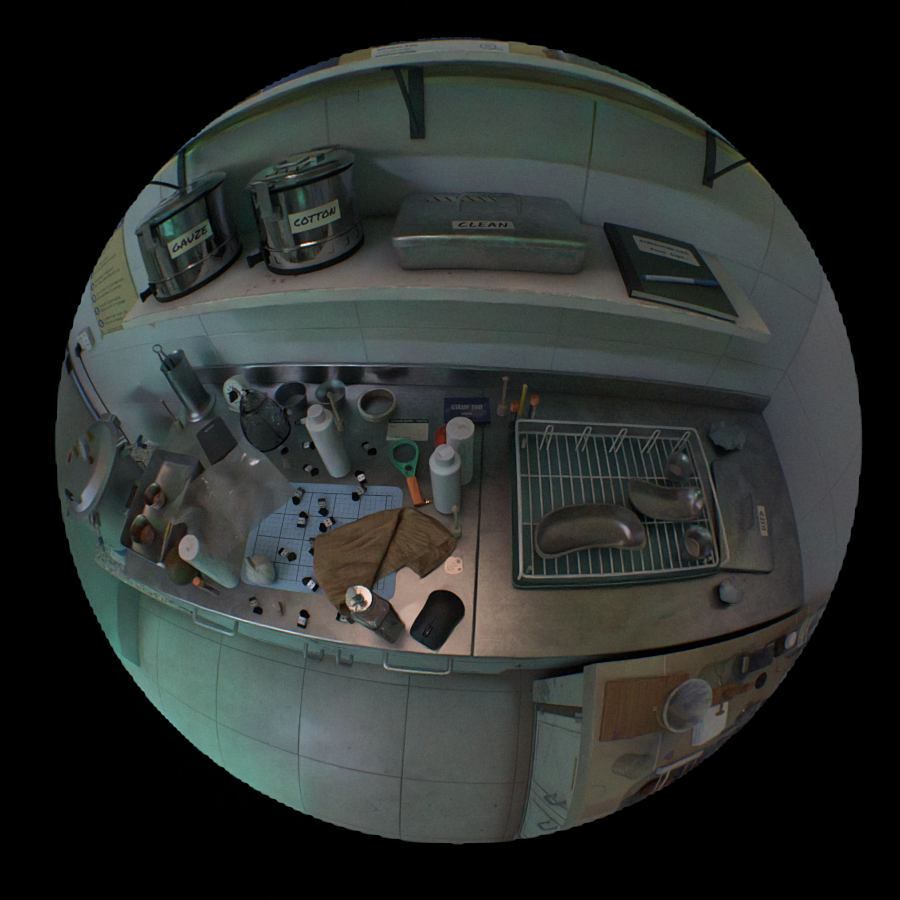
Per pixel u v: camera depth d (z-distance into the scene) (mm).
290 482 763
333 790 947
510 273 470
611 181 503
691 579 639
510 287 451
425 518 704
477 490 760
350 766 1037
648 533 665
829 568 478
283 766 984
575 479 770
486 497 751
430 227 441
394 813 898
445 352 849
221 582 602
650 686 502
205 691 1134
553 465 789
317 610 621
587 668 586
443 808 931
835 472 534
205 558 538
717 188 451
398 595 642
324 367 879
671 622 595
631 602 624
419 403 883
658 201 514
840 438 516
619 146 445
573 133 443
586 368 855
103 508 706
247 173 495
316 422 643
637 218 551
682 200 498
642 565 631
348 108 417
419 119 440
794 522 684
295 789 907
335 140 468
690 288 452
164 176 420
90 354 826
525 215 468
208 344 839
